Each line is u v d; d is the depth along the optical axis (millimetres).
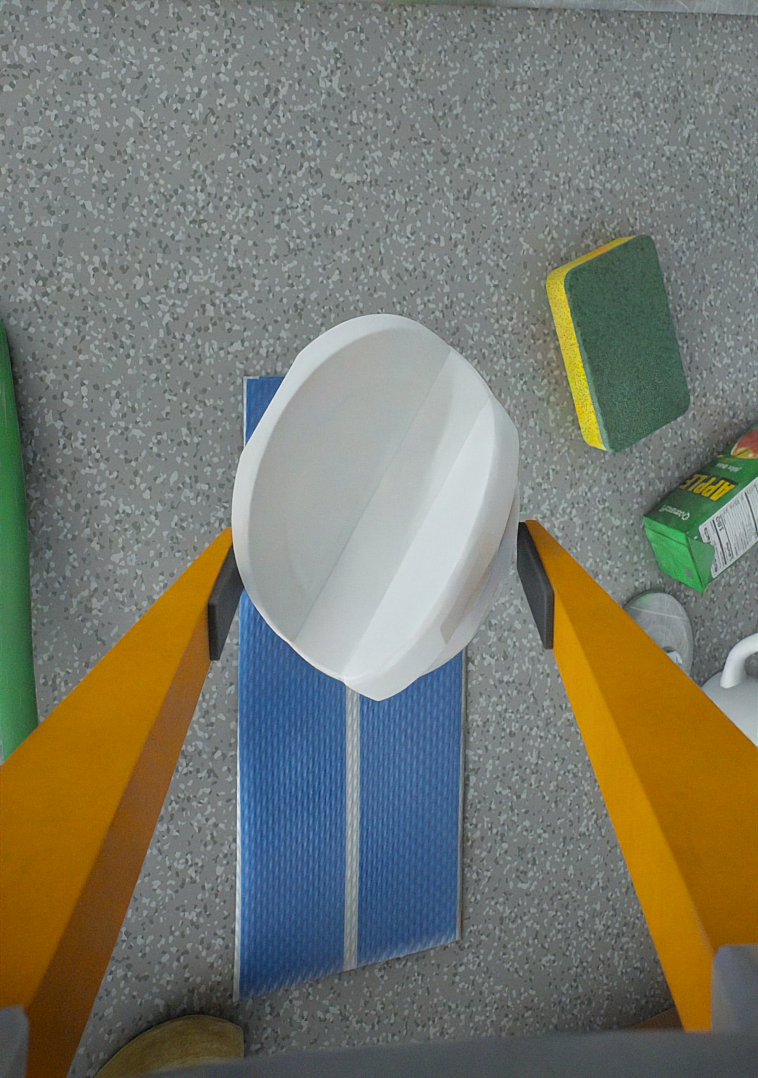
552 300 475
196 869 417
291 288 429
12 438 371
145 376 405
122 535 403
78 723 112
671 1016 513
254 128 421
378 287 446
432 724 459
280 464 157
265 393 422
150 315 406
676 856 90
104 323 398
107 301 399
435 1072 54
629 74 498
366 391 166
